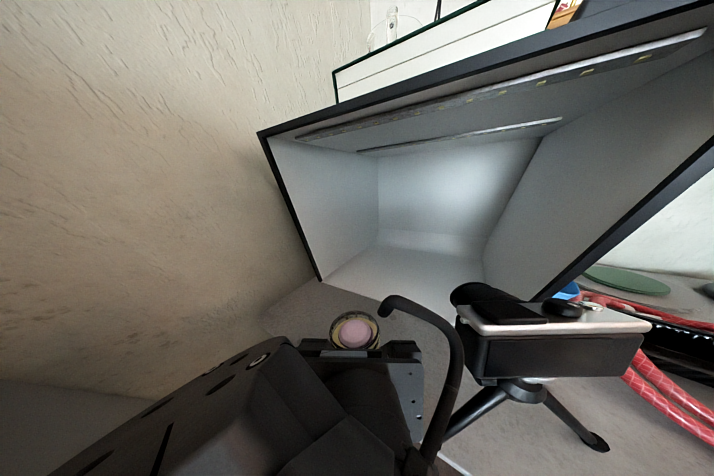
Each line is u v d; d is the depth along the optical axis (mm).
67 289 163
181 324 248
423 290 369
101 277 177
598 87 141
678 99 111
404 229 620
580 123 216
